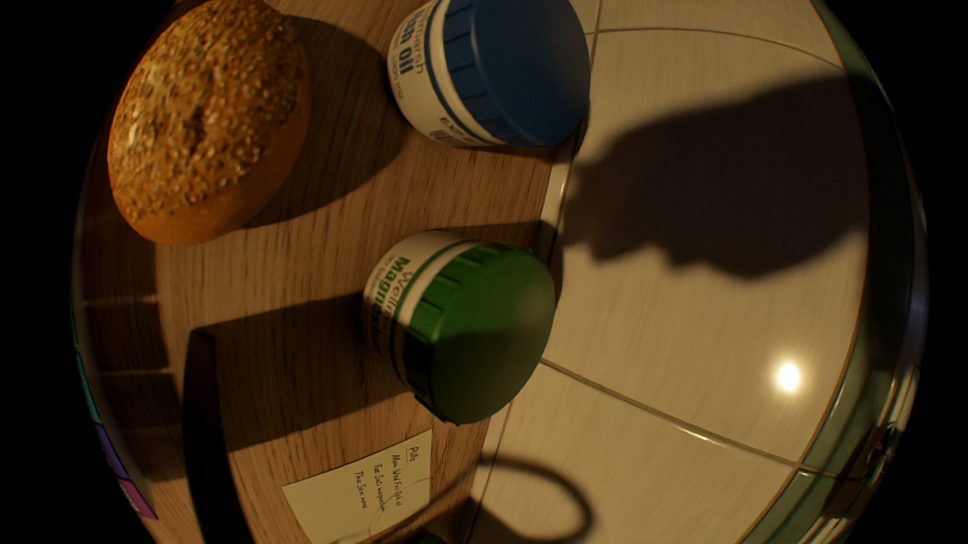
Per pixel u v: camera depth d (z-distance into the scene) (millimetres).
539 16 76
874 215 64
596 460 172
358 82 89
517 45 74
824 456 76
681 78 138
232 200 53
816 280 96
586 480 175
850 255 80
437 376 91
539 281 120
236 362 81
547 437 197
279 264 89
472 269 93
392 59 88
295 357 100
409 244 118
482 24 63
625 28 157
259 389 89
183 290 61
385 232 120
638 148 160
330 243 102
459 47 68
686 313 145
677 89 141
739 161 122
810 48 68
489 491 229
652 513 143
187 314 63
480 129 96
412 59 81
